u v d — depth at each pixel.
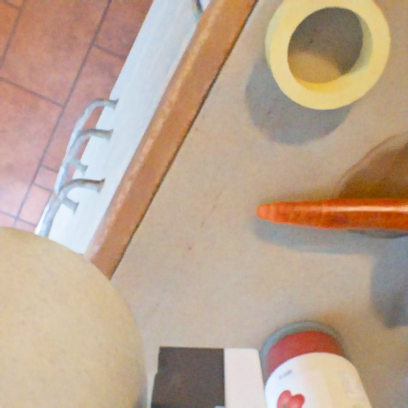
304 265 0.460
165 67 0.623
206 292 0.465
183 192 0.425
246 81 0.392
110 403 0.083
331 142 0.416
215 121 0.403
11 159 1.366
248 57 0.385
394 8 0.377
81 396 0.078
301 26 0.378
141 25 1.252
